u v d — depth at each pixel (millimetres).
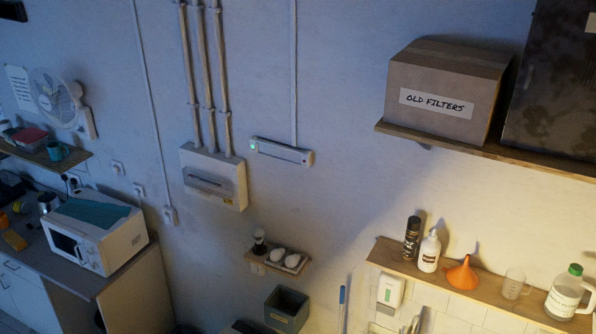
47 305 2924
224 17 1865
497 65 1313
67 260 2732
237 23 1848
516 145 1303
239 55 1918
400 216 1908
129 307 2805
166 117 2317
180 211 2636
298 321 2365
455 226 1803
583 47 1115
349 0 1583
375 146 1808
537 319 1631
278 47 1809
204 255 2727
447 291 1749
